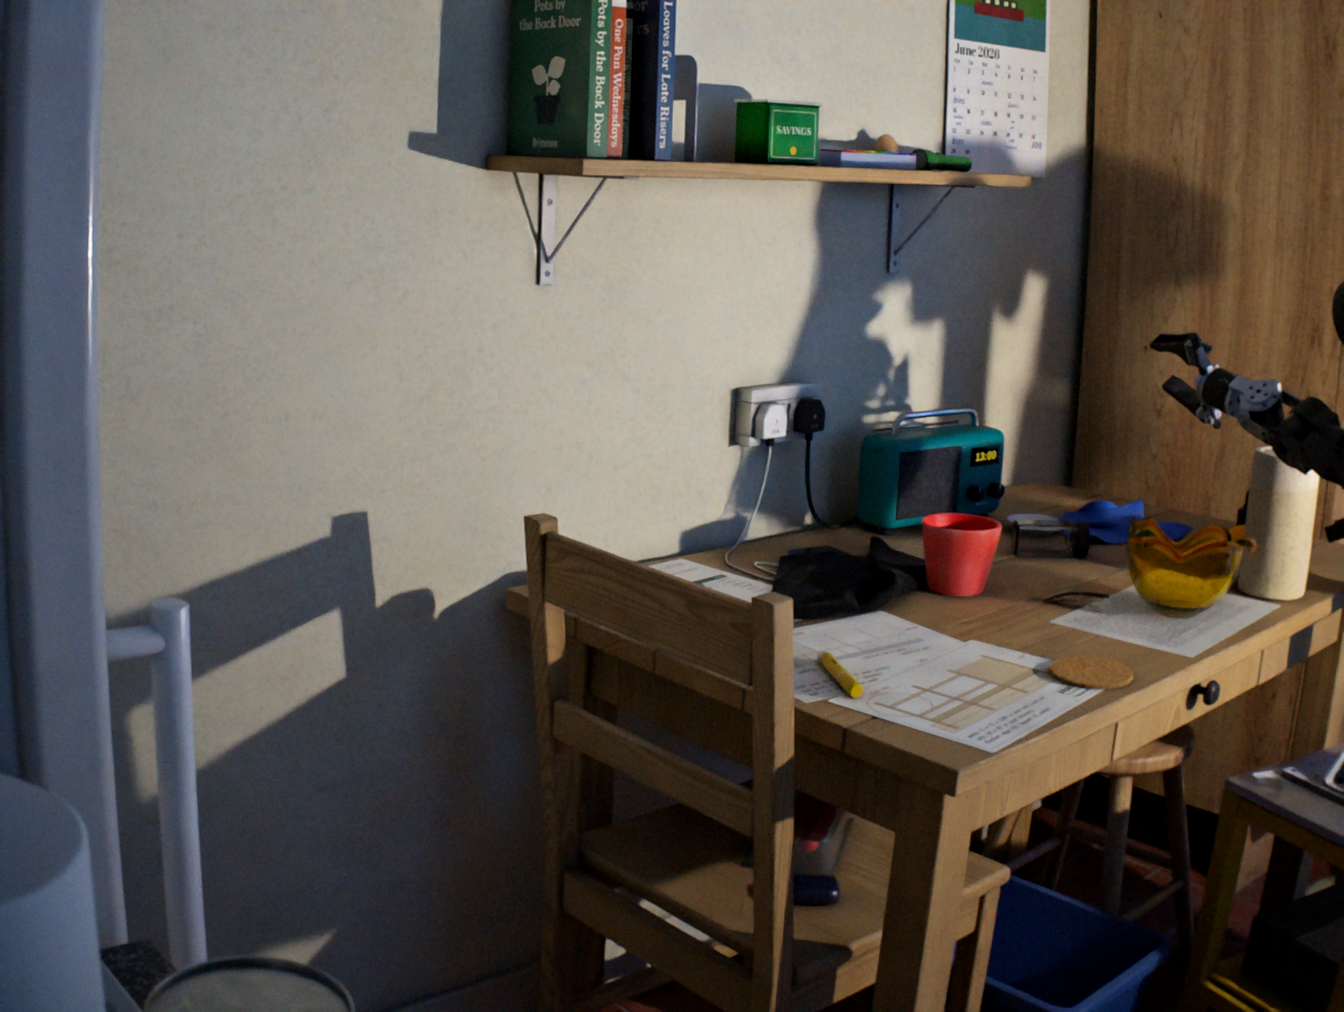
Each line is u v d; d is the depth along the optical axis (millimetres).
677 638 1522
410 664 1884
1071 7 2653
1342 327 1722
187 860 788
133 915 1662
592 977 1943
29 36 668
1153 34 2571
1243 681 1845
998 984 1774
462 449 1906
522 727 2006
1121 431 2651
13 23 666
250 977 505
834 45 2262
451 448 1895
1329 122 2293
